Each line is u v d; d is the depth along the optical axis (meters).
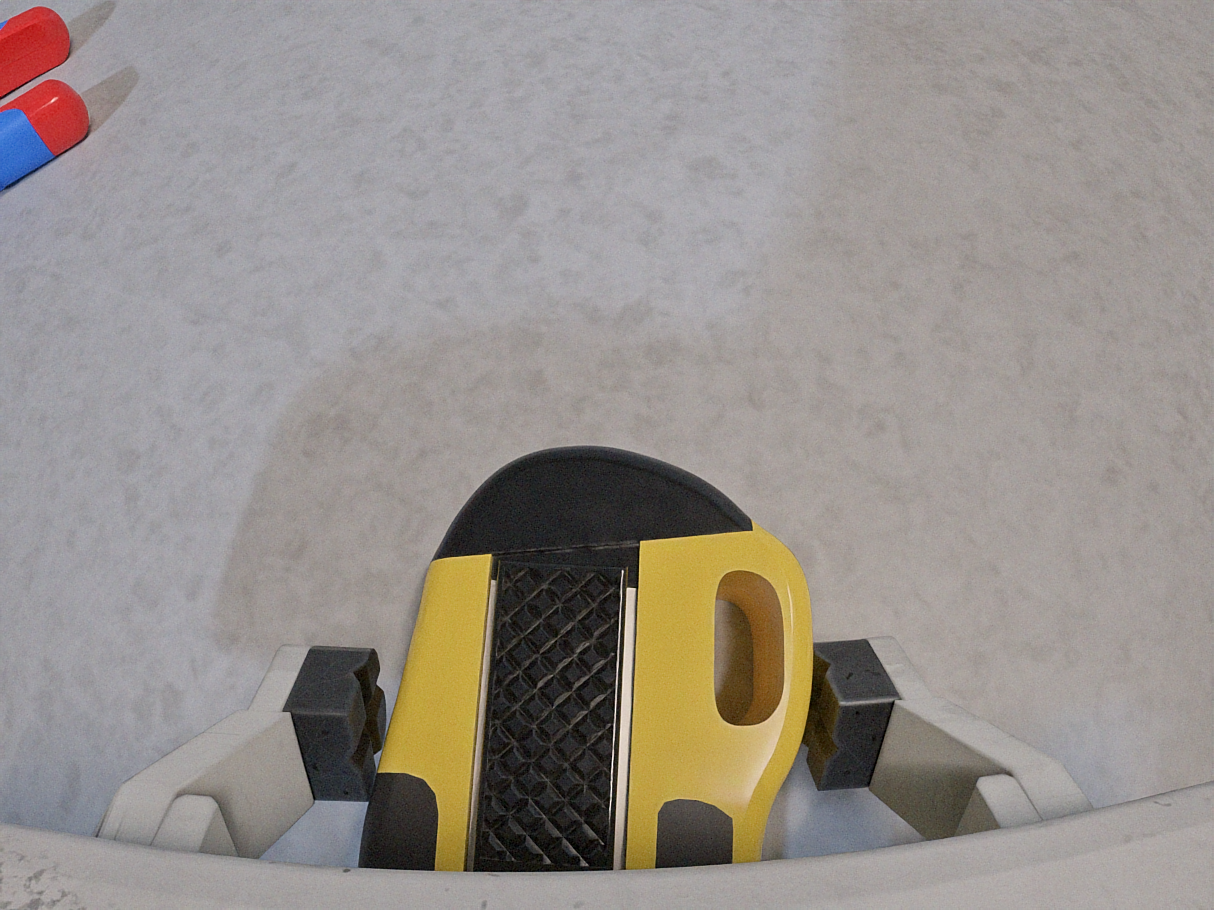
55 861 0.056
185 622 0.129
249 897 0.057
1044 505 0.135
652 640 0.103
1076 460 0.138
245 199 0.166
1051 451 0.139
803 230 0.159
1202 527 0.132
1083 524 0.133
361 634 0.128
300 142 0.173
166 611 0.130
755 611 0.121
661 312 0.152
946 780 0.091
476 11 0.190
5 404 0.147
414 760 0.097
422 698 0.100
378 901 0.058
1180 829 0.061
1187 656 0.122
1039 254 0.157
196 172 0.171
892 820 0.114
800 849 0.113
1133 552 0.130
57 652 0.126
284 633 0.128
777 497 0.137
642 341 0.149
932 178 0.165
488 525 0.109
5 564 0.133
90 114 0.183
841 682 0.102
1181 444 0.139
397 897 0.059
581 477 0.112
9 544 0.135
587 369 0.147
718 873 0.063
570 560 0.109
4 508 0.138
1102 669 0.122
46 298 0.158
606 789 0.093
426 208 0.163
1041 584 0.129
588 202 0.163
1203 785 0.068
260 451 0.142
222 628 0.129
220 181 0.169
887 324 0.150
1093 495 0.135
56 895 0.053
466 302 0.153
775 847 0.114
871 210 0.161
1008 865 0.061
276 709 0.093
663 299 0.153
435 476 0.139
